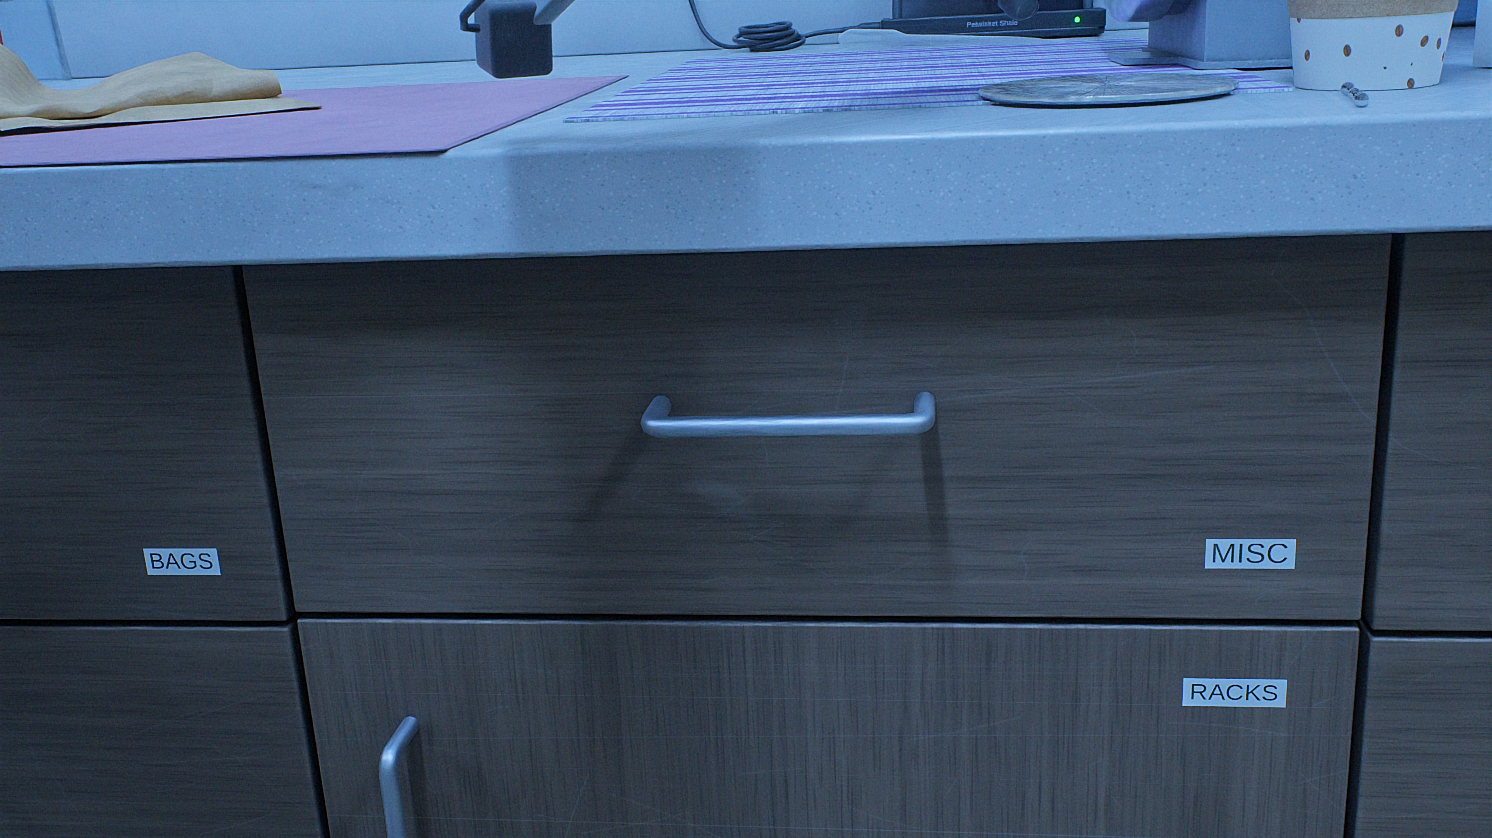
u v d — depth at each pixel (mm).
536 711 612
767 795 610
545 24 506
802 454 562
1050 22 992
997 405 547
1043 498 555
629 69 917
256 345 578
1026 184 497
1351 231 489
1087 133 490
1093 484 551
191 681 629
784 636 587
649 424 534
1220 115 499
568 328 559
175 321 579
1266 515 546
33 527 616
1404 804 574
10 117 700
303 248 538
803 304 544
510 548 591
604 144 514
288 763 636
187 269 572
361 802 637
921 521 564
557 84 807
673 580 586
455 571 597
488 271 556
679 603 588
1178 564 556
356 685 619
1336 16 546
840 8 1071
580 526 584
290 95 833
